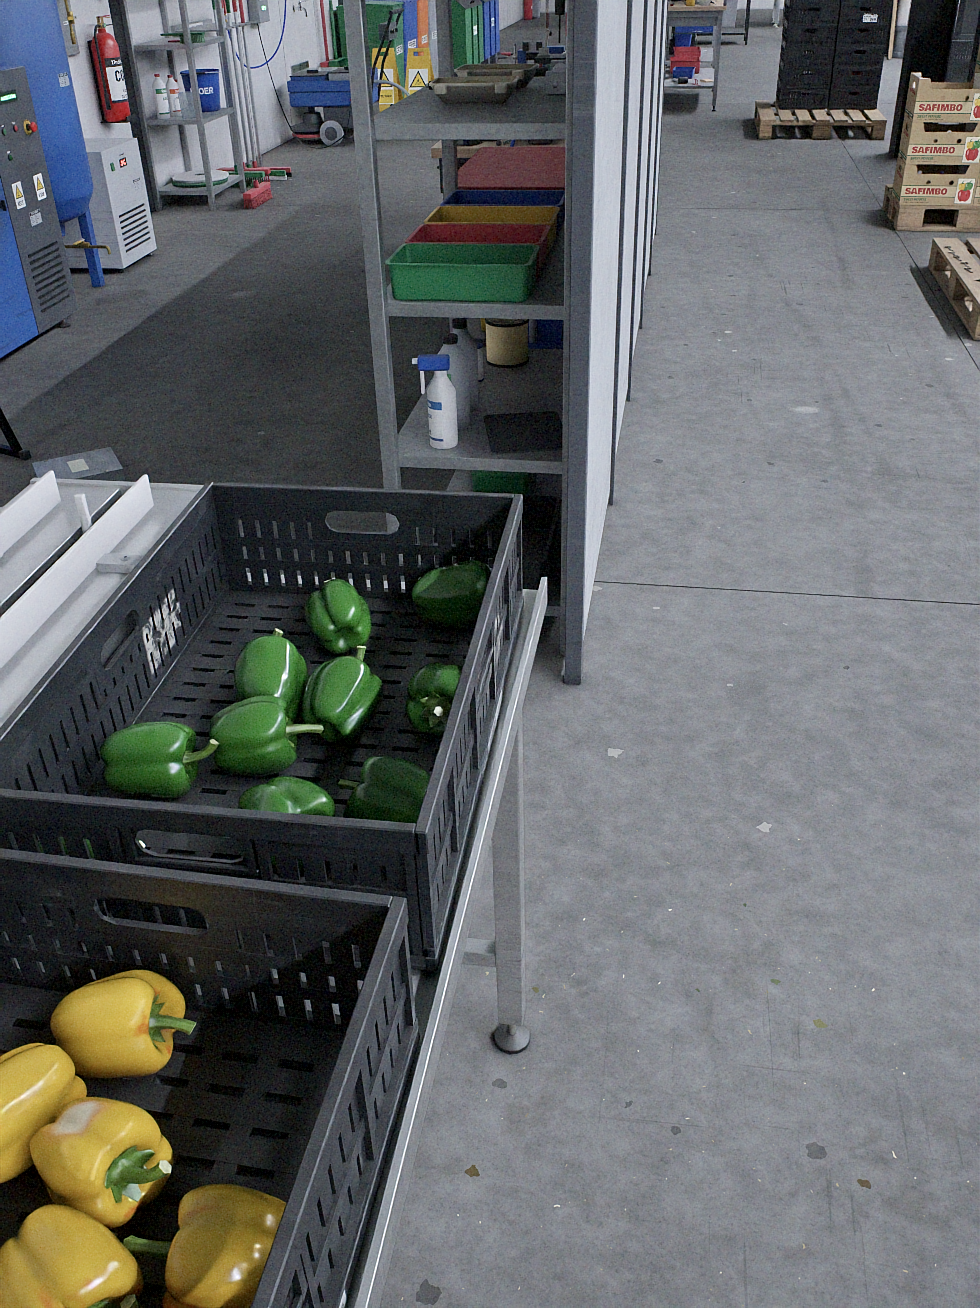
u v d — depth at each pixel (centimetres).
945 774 232.7
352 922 79.5
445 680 114.0
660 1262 149.6
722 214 676.8
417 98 247.7
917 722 247.9
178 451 389.8
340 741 117.2
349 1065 67.0
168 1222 74.5
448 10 272.7
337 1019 86.9
